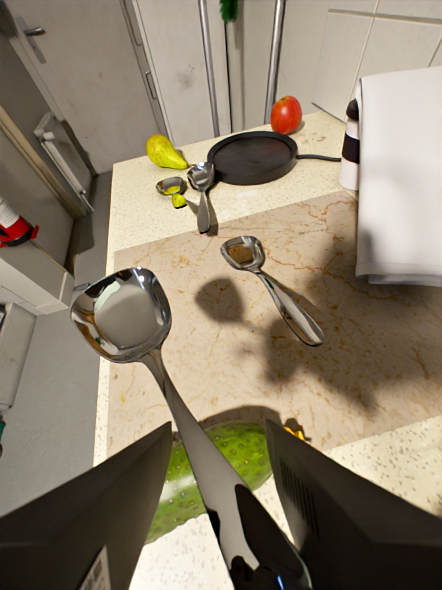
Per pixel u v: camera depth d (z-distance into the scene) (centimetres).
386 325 23.0
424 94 22.7
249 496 6.4
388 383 20.0
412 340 21.8
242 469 14.5
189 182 41.8
